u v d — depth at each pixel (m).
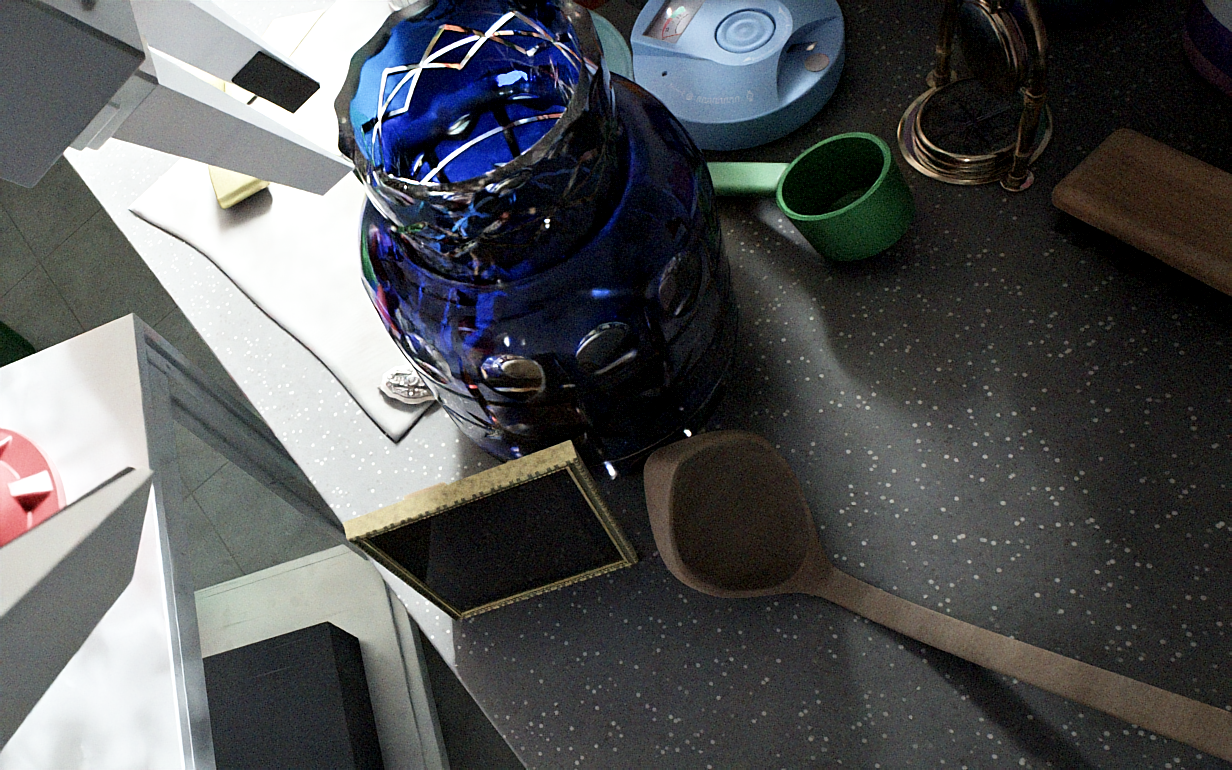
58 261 2.164
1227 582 0.442
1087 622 0.457
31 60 0.271
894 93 0.587
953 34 0.544
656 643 0.528
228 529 1.738
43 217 2.237
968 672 0.468
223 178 0.752
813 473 0.528
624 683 0.527
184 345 1.933
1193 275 0.466
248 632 1.481
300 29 0.806
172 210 0.789
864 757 0.472
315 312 0.696
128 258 2.081
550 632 0.552
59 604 0.115
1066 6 0.545
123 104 0.307
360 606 1.425
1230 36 0.486
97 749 0.785
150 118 0.323
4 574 0.106
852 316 0.549
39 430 0.935
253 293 0.725
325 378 0.674
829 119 0.597
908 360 0.529
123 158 0.837
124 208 0.814
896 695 0.476
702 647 0.518
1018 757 0.449
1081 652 0.454
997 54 0.491
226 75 0.390
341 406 0.661
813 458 0.530
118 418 0.902
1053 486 0.482
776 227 0.586
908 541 0.498
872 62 0.599
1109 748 0.437
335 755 1.255
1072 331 0.503
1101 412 0.485
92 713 0.799
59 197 2.240
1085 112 0.540
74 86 0.282
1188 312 0.486
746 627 0.513
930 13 0.596
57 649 0.119
